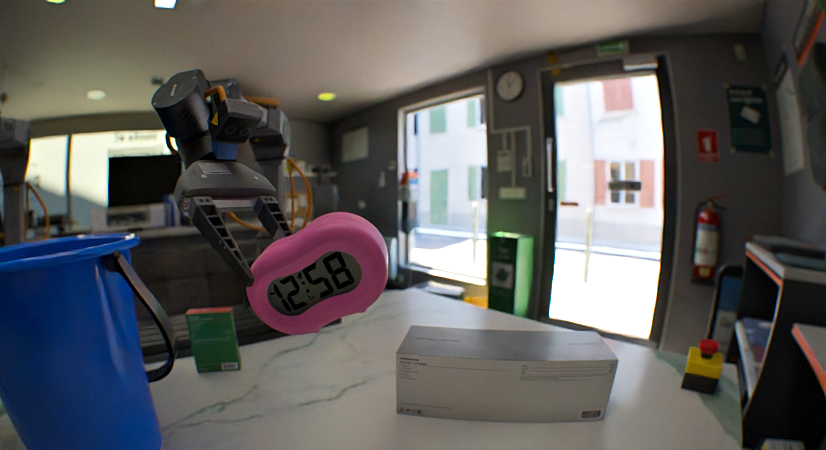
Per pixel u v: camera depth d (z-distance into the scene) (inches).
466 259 229.24
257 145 25.57
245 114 11.28
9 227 11.92
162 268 64.79
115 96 86.79
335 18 68.43
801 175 28.44
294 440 14.37
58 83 58.05
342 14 66.76
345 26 73.05
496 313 33.85
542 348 16.48
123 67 67.71
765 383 18.10
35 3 21.99
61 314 7.00
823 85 10.39
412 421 16.51
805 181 26.77
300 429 15.33
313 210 135.10
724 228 54.15
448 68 103.77
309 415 16.67
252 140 24.61
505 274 91.92
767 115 40.46
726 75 46.88
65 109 79.35
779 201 41.54
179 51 69.99
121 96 88.76
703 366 14.56
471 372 15.96
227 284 74.94
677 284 64.62
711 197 56.18
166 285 65.19
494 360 15.63
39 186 82.81
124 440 8.89
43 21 28.71
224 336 20.28
